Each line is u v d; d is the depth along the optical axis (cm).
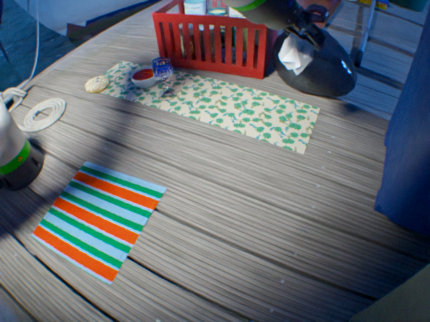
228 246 53.3
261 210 58.1
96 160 69.1
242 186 62.4
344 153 67.7
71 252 52.5
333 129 73.6
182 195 61.3
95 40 123.8
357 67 96.9
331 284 48.2
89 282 48.5
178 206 59.5
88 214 58.5
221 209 58.7
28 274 48.8
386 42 115.8
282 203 59.1
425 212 42.7
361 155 67.8
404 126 49.0
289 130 73.2
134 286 48.2
